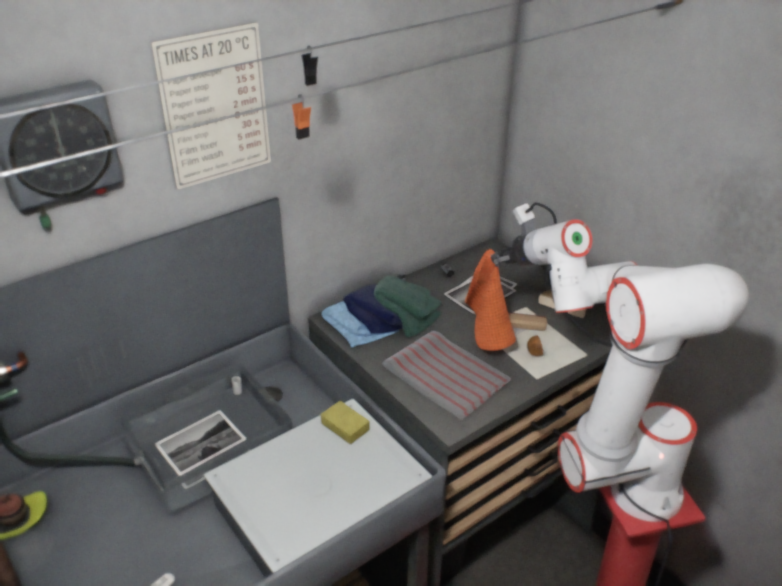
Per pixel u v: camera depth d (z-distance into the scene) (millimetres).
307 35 1766
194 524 1719
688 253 1973
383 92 1981
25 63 1425
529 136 2285
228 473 1701
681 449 1512
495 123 2300
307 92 1838
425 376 1973
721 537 2224
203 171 1756
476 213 2439
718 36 1707
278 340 2121
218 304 1954
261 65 1723
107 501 1767
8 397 1627
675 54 1807
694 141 1846
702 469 2191
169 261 1804
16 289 1604
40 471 1831
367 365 2016
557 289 1626
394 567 2311
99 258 1689
